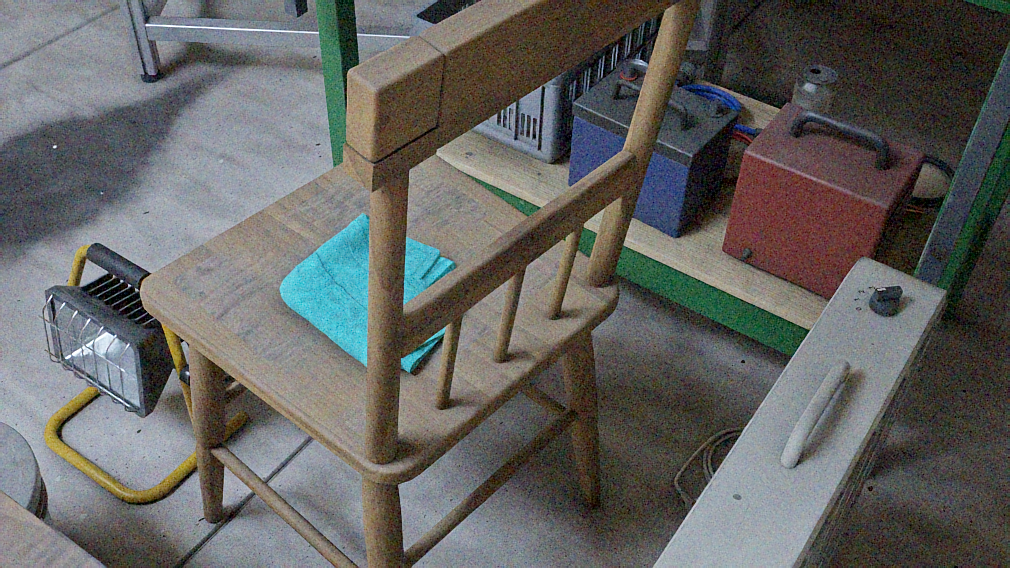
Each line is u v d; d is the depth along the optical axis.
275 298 1.155
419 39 0.670
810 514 0.871
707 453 1.572
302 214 1.255
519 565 1.436
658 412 1.631
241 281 1.172
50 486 1.506
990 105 1.038
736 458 0.910
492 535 1.468
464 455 1.564
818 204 1.372
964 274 1.723
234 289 1.162
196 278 1.174
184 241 1.879
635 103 1.522
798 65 2.340
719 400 1.652
